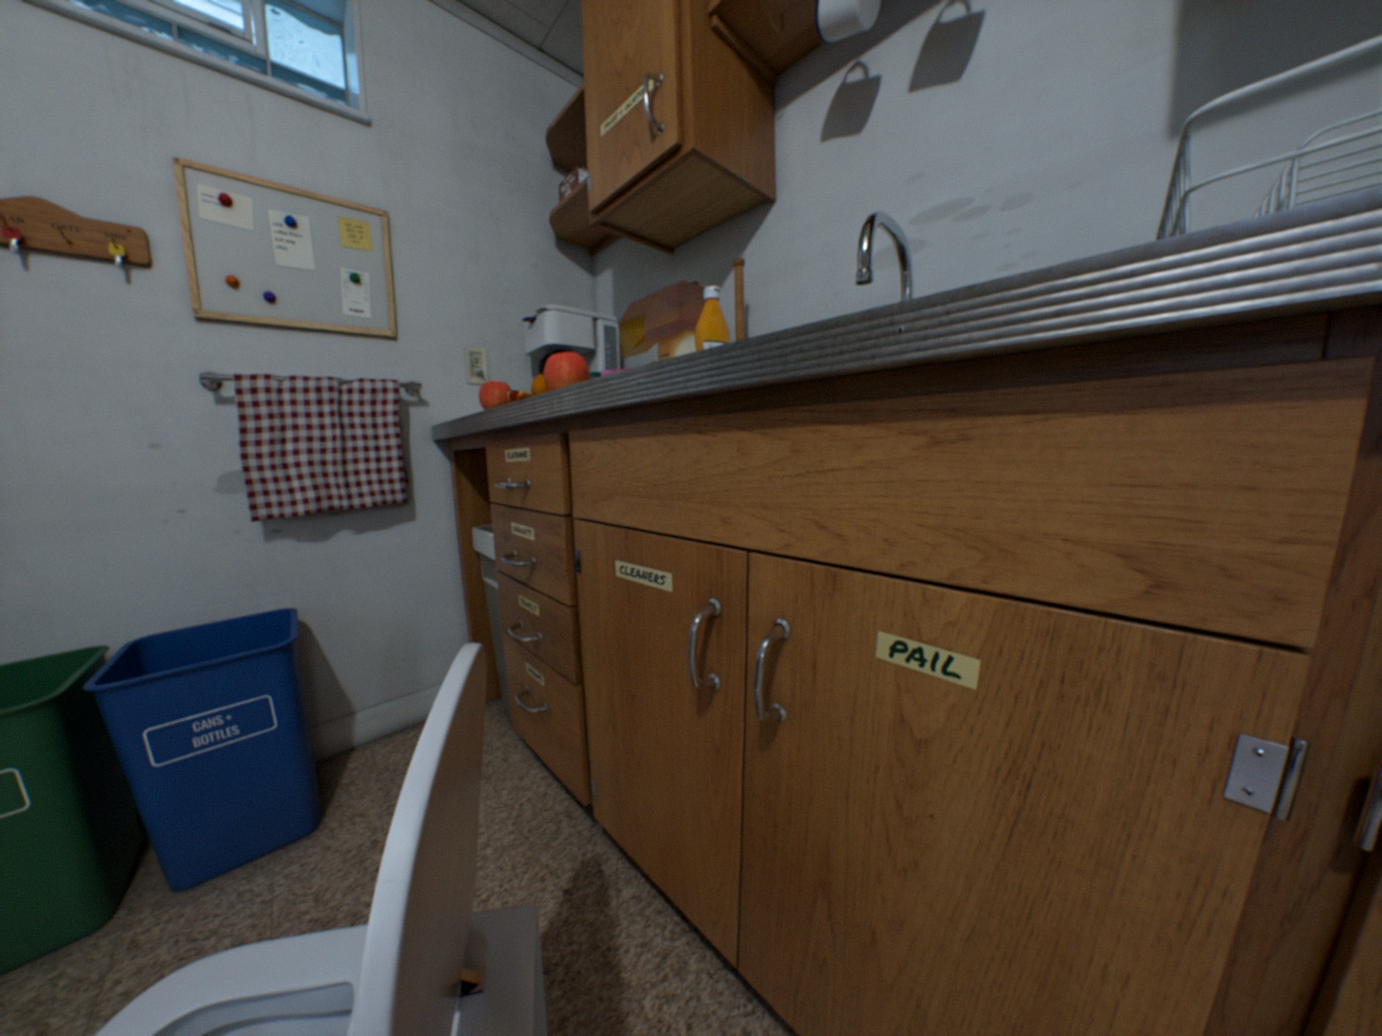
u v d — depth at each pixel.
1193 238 0.188
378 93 1.090
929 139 0.749
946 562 0.317
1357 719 0.191
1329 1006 0.195
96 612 0.852
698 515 0.514
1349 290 0.158
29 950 0.638
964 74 0.694
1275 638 0.199
